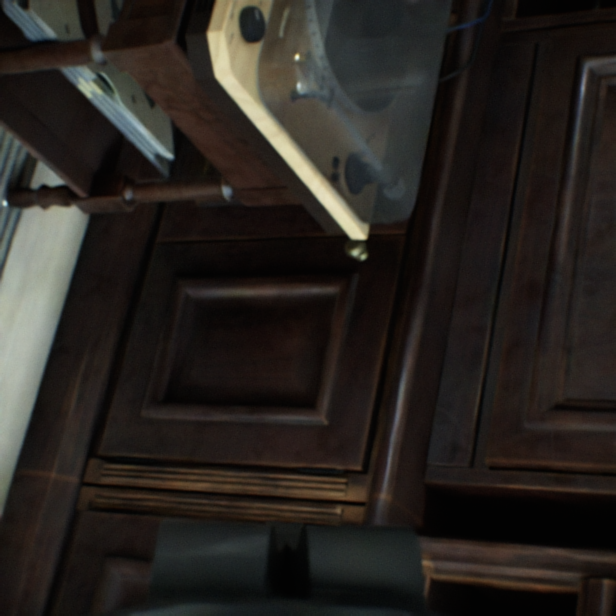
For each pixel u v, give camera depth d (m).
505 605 1.856
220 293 1.865
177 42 1.345
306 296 1.802
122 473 1.810
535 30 1.925
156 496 1.767
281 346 1.773
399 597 0.217
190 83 1.431
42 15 1.444
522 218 1.760
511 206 1.805
